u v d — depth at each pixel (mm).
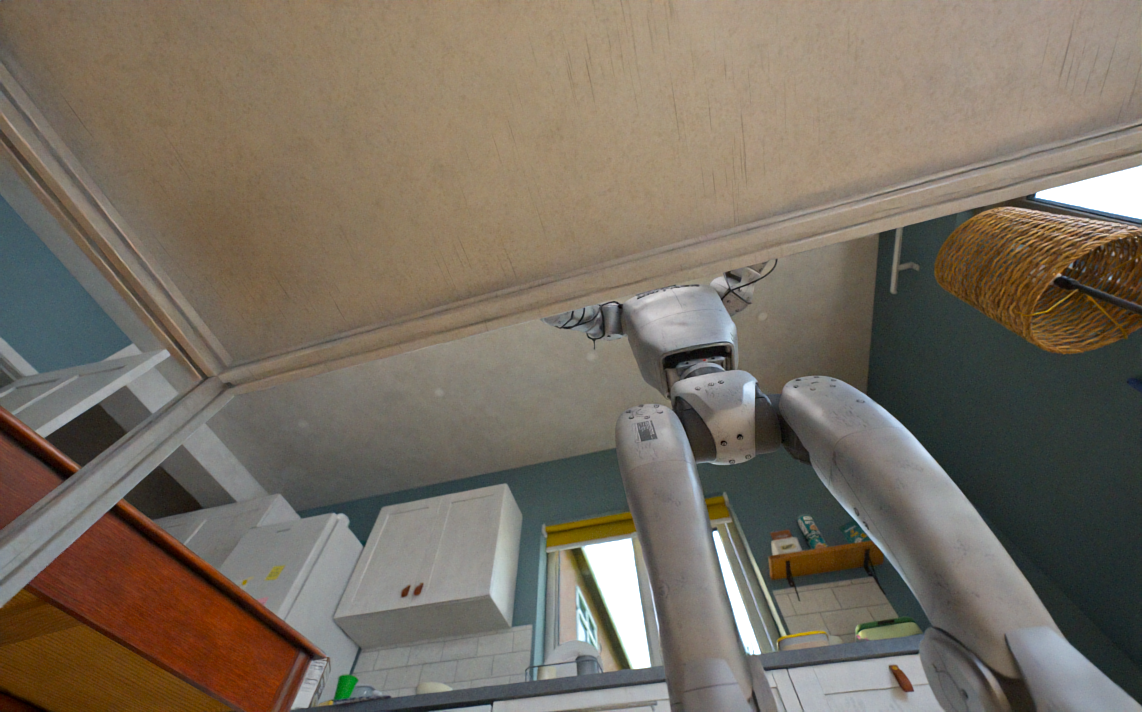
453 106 530
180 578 880
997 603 332
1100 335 1302
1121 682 1539
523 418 3102
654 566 407
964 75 506
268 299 665
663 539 419
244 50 505
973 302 1459
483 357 2849
